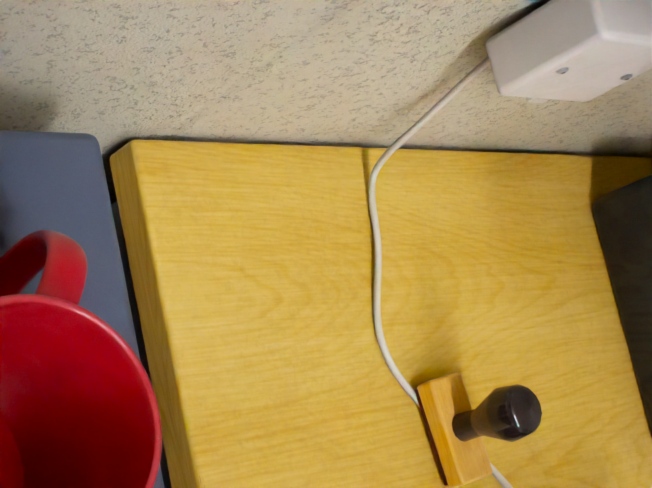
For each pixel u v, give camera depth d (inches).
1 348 16.82
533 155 32.74
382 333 27.32
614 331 32.53
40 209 20.06
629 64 23.63
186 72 22.84
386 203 28.87
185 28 20.99
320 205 27.59
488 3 22.82
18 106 22.65
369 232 28.25
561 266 32.03
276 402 25.20
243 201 26.29
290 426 25.23
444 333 28.71
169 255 24.72
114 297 20.39
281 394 25.34
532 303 30.90
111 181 27.97
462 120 29.32
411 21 22.85
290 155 27.51
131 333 20.41
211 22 20.98
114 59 21.57
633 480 31.16
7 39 19.91
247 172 26.60
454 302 29.23
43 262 17.72
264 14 21.14
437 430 26.90
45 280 15.98
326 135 28.17
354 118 27.45
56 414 17.44
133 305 25.72
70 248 16.43
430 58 24.90
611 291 32.97
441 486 27.21
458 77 26.36
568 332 31.39
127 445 16.12
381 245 28.35
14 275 17.98
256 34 21.87
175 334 24.23
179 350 24.17
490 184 31.32
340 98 26.01
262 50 22.63
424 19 22.89
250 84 24.12
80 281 16.24
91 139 21.09
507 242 31.03
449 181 30.42
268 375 25.29
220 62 22.74
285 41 22.46
